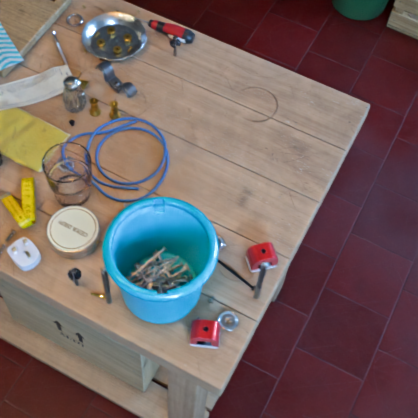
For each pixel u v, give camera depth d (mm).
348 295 2068
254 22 2624
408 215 2217
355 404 1903
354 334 2006
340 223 2193
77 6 1499
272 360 1959
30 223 1203
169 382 1304
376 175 2291
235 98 1385
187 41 1439
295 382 1929
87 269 1184
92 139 1322
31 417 1854
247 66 1429
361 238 2168
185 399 1338
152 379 1735
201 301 1162
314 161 1314
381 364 1963
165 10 2640
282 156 1318
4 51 1393
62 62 1417
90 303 1153
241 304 1162
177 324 1140
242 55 1444
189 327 1138
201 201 1261
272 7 2668
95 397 1888
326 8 2676
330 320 2026
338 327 2016
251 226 1238
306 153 1323
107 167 1291
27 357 1937
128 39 1442
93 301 1155
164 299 1007
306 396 1910
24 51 1409
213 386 1092
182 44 1453
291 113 1371
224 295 1169
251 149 1323
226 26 2609
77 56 1427
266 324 2013
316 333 2004
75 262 1190
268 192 1276
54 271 1180
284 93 1396
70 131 1330
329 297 2063
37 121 1332
